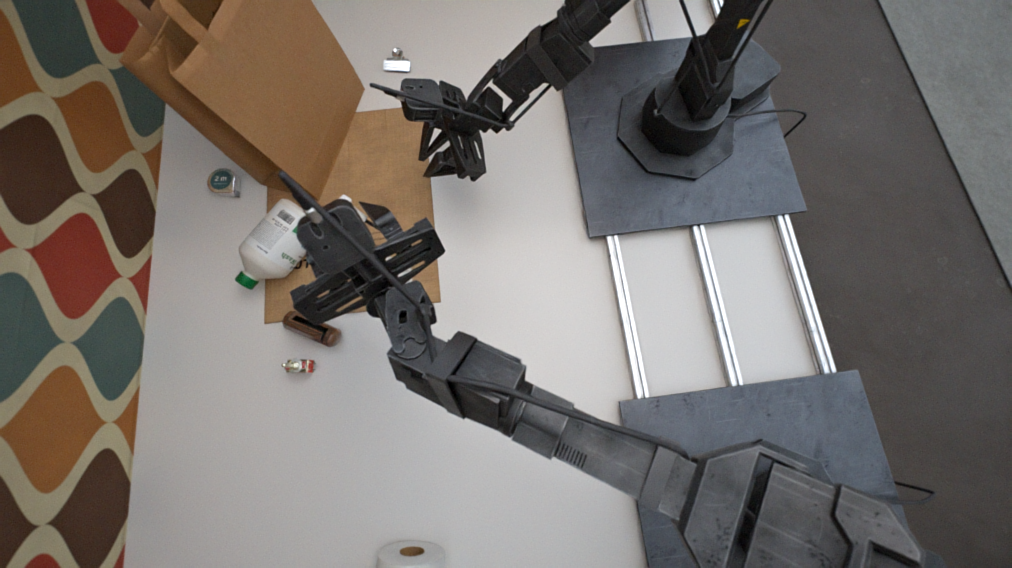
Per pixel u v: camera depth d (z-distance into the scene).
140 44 0.489
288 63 0.615
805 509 0.284
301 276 0.730
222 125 0.598
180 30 0.534
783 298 0.726
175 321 0.714
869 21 1.965
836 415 0.654
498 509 0.644
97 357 0.623
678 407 0.656
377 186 0.772
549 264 0.740
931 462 1.491
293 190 0.299
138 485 0.651
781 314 0.720
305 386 0.688
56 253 0.583
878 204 1.736
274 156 0.635
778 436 0.646
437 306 0.721
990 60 1.900
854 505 0.271
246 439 0.668
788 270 0.731
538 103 0.821
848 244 1.692
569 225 0.759
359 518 0.640
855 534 0.265
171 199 0.769
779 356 0.702
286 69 0.614
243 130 0.573
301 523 0.638
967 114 1.830
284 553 0.628
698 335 0.710
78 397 0.589
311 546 0.631
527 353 0.702
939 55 1.906
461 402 0.340
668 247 0.749
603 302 0.724
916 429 1.519
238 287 0.729
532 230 0.756
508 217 0.762
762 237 0.754
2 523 0.487
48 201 0.581
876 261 1.675
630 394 0.686
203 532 0.635
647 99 0.752
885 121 1.833
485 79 0.562
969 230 1.709
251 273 0.674
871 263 1.673
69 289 0.595
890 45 1.932
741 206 0.740
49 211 0.581
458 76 0.836
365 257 0.330
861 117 1.837
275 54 0.588
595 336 0.709
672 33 0.863
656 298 0.726
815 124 1.828
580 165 0.759
